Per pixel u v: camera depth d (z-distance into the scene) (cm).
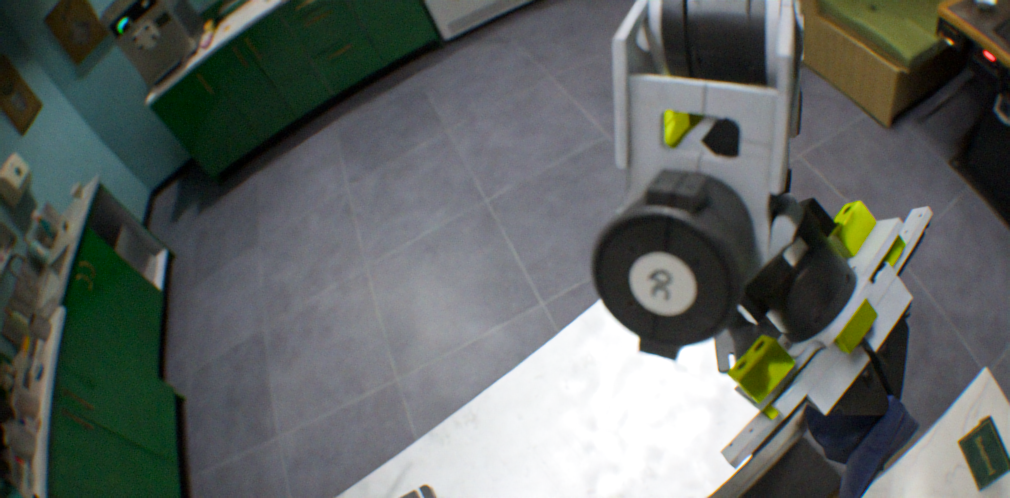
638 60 22.2
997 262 125.4
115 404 165.0
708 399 65.8
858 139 179.8
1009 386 101.4
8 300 156.8
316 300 226.8
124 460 152.9
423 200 240.4
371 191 257.7
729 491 116.9
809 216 24.2
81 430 136.9
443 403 177.4
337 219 254.4
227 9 282.7
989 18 98.2
